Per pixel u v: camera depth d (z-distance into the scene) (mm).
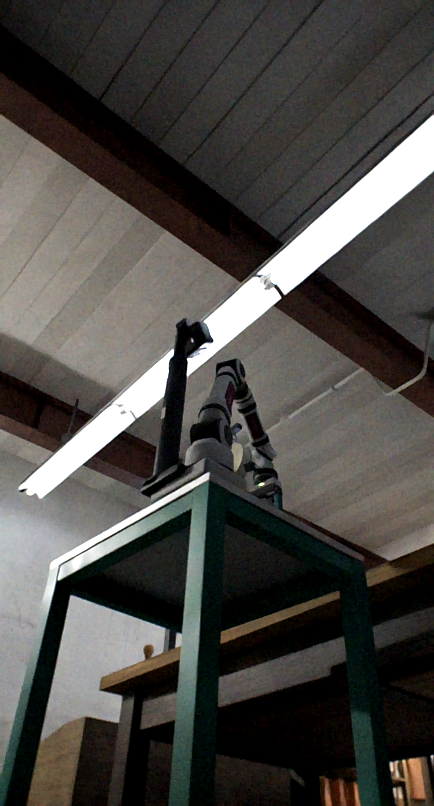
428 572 1115
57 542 4496
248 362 3786
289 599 1156
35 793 1760
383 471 4651
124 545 1009
